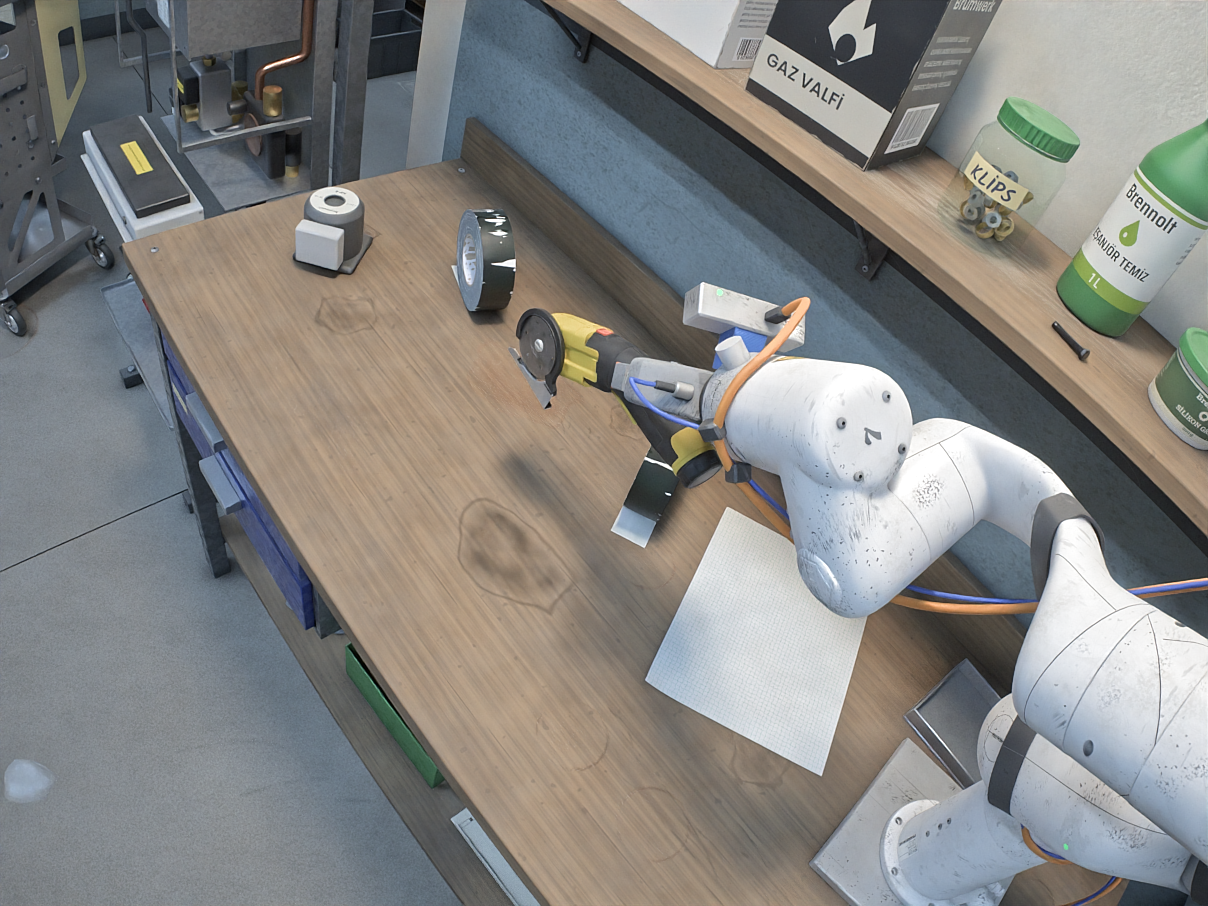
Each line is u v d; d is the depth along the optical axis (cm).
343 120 131.0
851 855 73.1
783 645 89.1
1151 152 52.8
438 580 84.0
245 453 88.0
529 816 70.5
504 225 103.7
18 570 156.3
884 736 84.3
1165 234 52.9
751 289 103.0
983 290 59.4
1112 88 60.2
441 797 137.0
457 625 81.2
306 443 91.0
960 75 66.7
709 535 96.8
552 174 123.9
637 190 111.5
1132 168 61.9
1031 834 57.6
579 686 80.2
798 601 93.5
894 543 43.9
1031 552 41.6
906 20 58.2
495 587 85.2
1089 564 35.7
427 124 145.1
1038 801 47.0
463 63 129.7
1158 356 62.1
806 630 91.1
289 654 162.8
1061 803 44.5
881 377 42.2
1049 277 64.9
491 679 78.4
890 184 67.4
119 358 200.3
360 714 143.1
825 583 45.5
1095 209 66.1
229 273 105.7
